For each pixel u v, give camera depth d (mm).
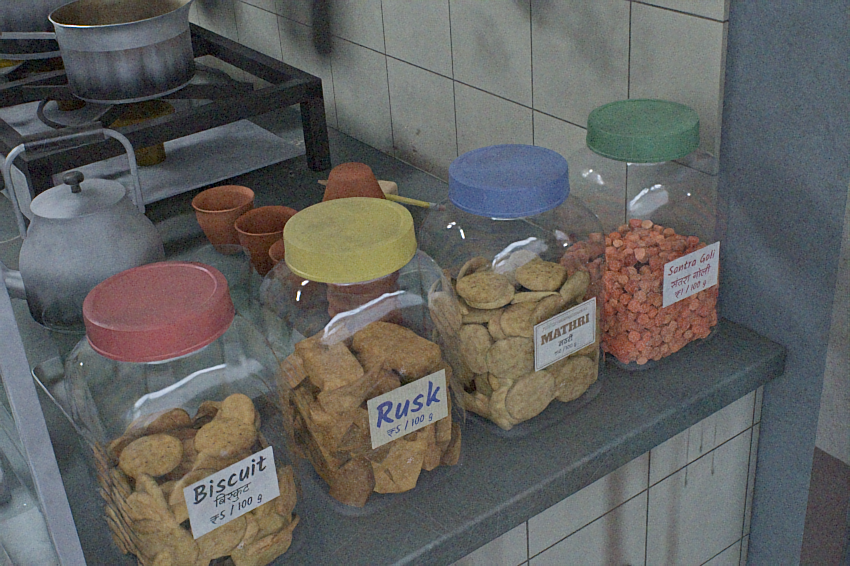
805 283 1020
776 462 1131
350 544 858
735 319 1111
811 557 1136
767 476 1150
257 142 1560
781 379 1086
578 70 1165
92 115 1709
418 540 857
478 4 1268
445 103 1391
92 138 1142
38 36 1392
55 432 1017
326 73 1620
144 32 1370
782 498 1142
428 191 1436
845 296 987
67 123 1685
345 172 1037
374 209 855
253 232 1266
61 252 1135
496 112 1309
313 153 1502
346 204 867
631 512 1042
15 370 619
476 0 1268
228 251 1306
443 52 1357
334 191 1034
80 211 1136
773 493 1151
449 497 899
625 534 1050
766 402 1114
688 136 961
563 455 937
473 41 1299
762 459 1147
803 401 1072
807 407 1070
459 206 899
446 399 867
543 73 1214
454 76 1355
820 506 1101
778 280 1046
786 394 1088
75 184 1155
